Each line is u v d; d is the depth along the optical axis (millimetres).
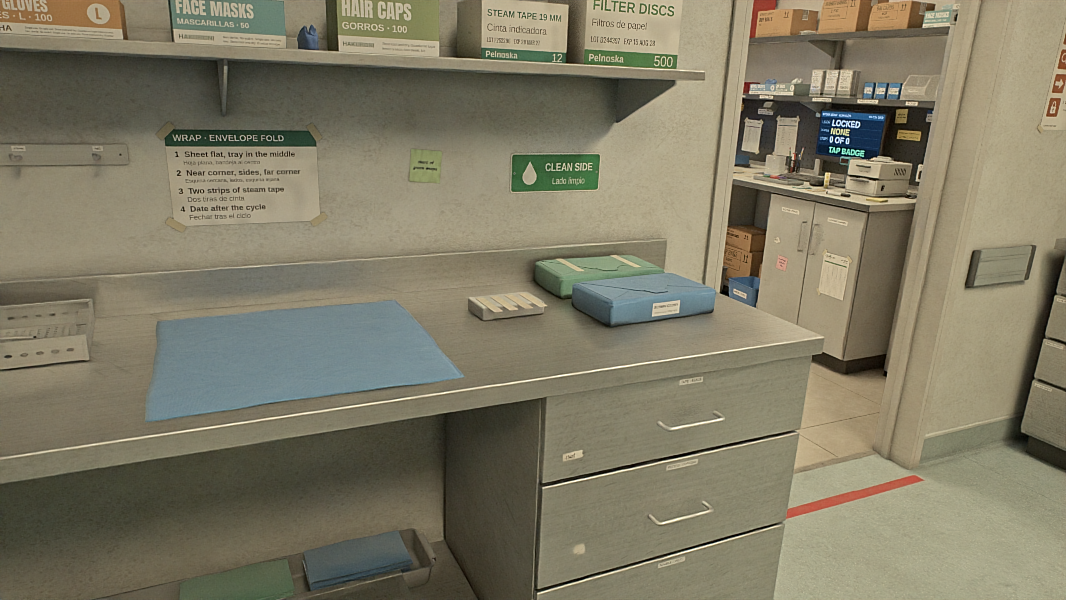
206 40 1298
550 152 1859
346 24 1379
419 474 1965
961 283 2724
